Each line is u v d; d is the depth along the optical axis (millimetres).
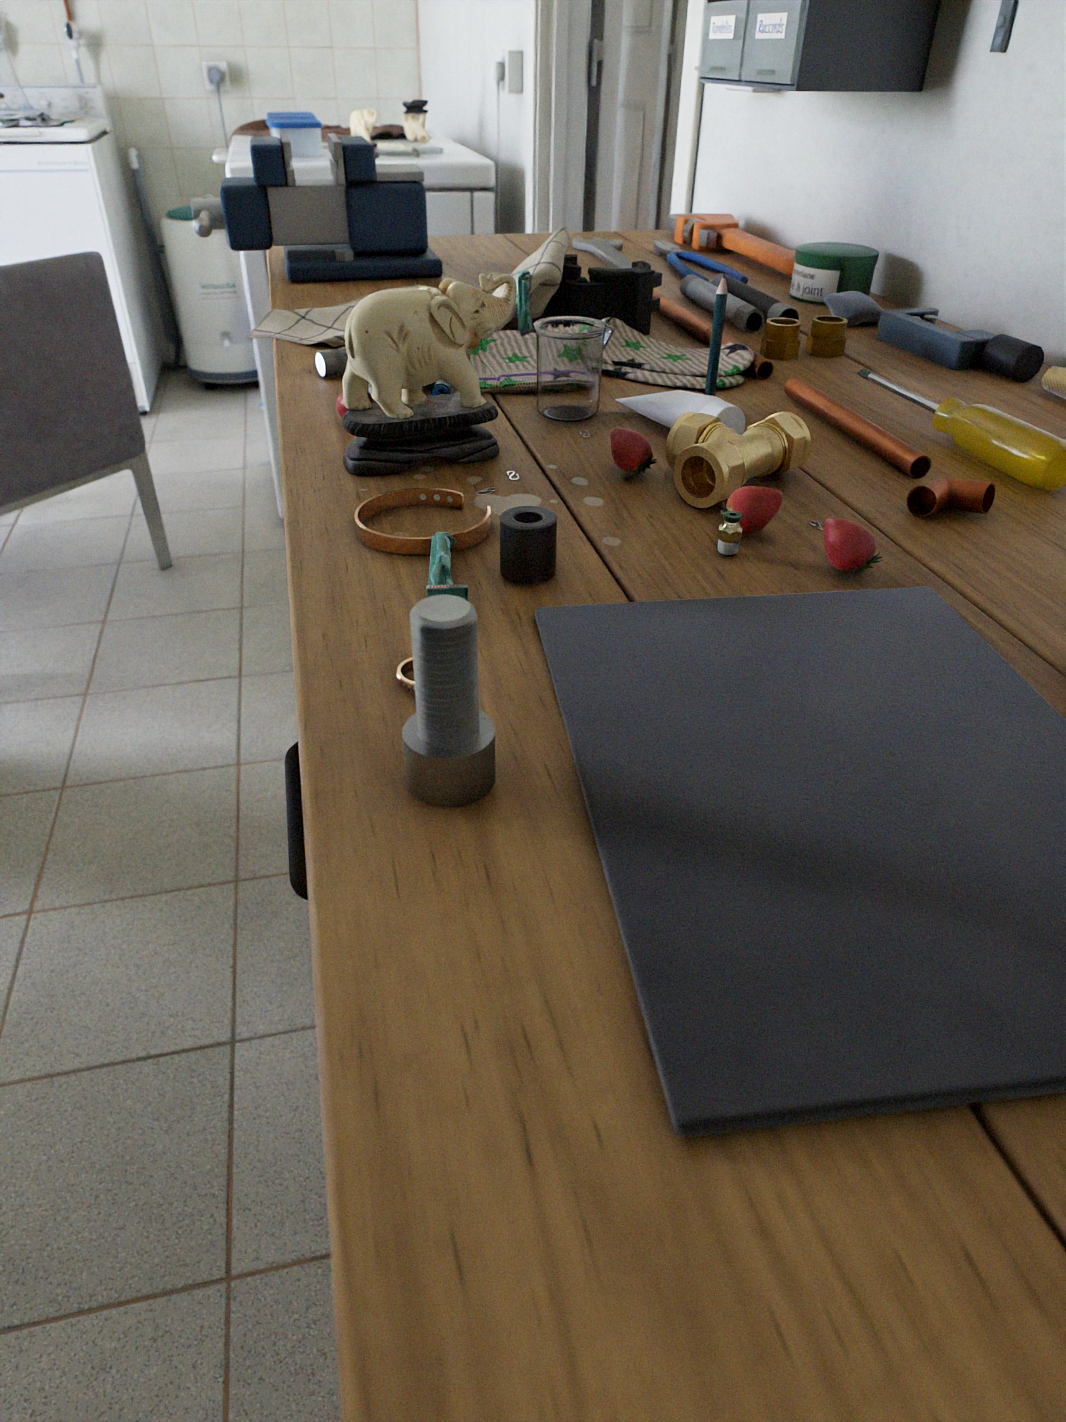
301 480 530
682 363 707
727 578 438
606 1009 241
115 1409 913
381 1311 183
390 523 484
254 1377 936
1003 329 792
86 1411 911
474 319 522
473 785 302
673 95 4405
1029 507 510
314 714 346
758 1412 171
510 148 2320
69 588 2273
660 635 383
